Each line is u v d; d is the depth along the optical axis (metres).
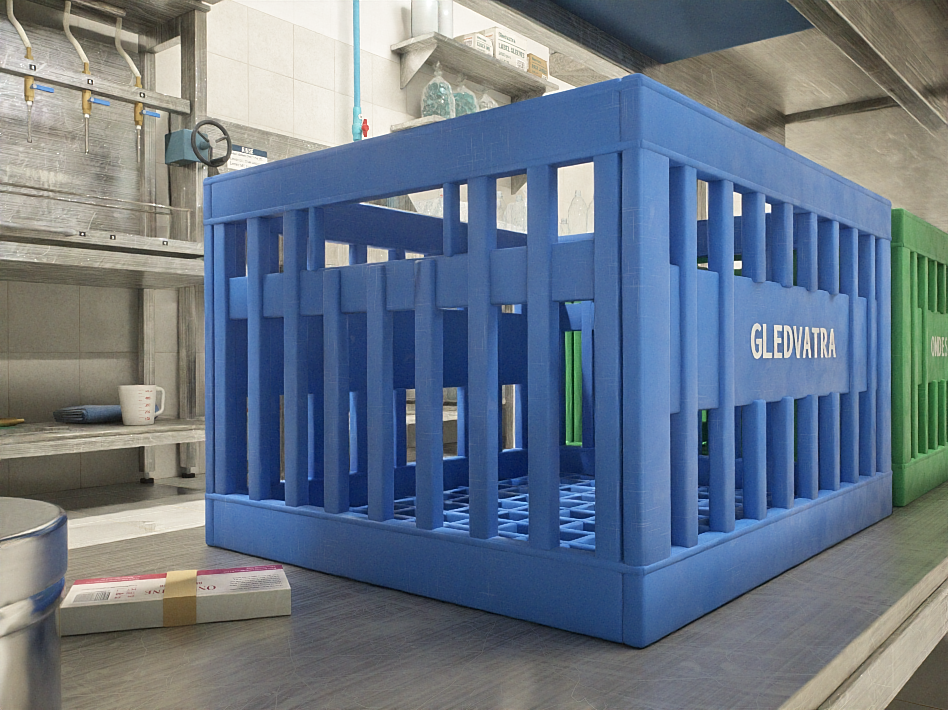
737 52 1.070
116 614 0.432
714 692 0.350
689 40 0.944
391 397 0.517
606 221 0.412
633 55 0.967
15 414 2.464
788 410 0.547
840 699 0.382
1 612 0.185
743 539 0.490
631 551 0.404
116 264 2.111
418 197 3.786
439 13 3.713
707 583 0.453
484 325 0.461
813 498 0.583
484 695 0.348
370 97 3.560
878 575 0.535
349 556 0.529
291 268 0.565
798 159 0.559
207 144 2.504
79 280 2.427
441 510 0.491
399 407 0.772
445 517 0.693
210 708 0.337
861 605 0.471
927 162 1.642
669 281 0.423
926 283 0.850
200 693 0.352
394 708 0.336
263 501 0.587
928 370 0.872
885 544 0.622
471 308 0.466
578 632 0.423
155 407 2.551
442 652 0.399
